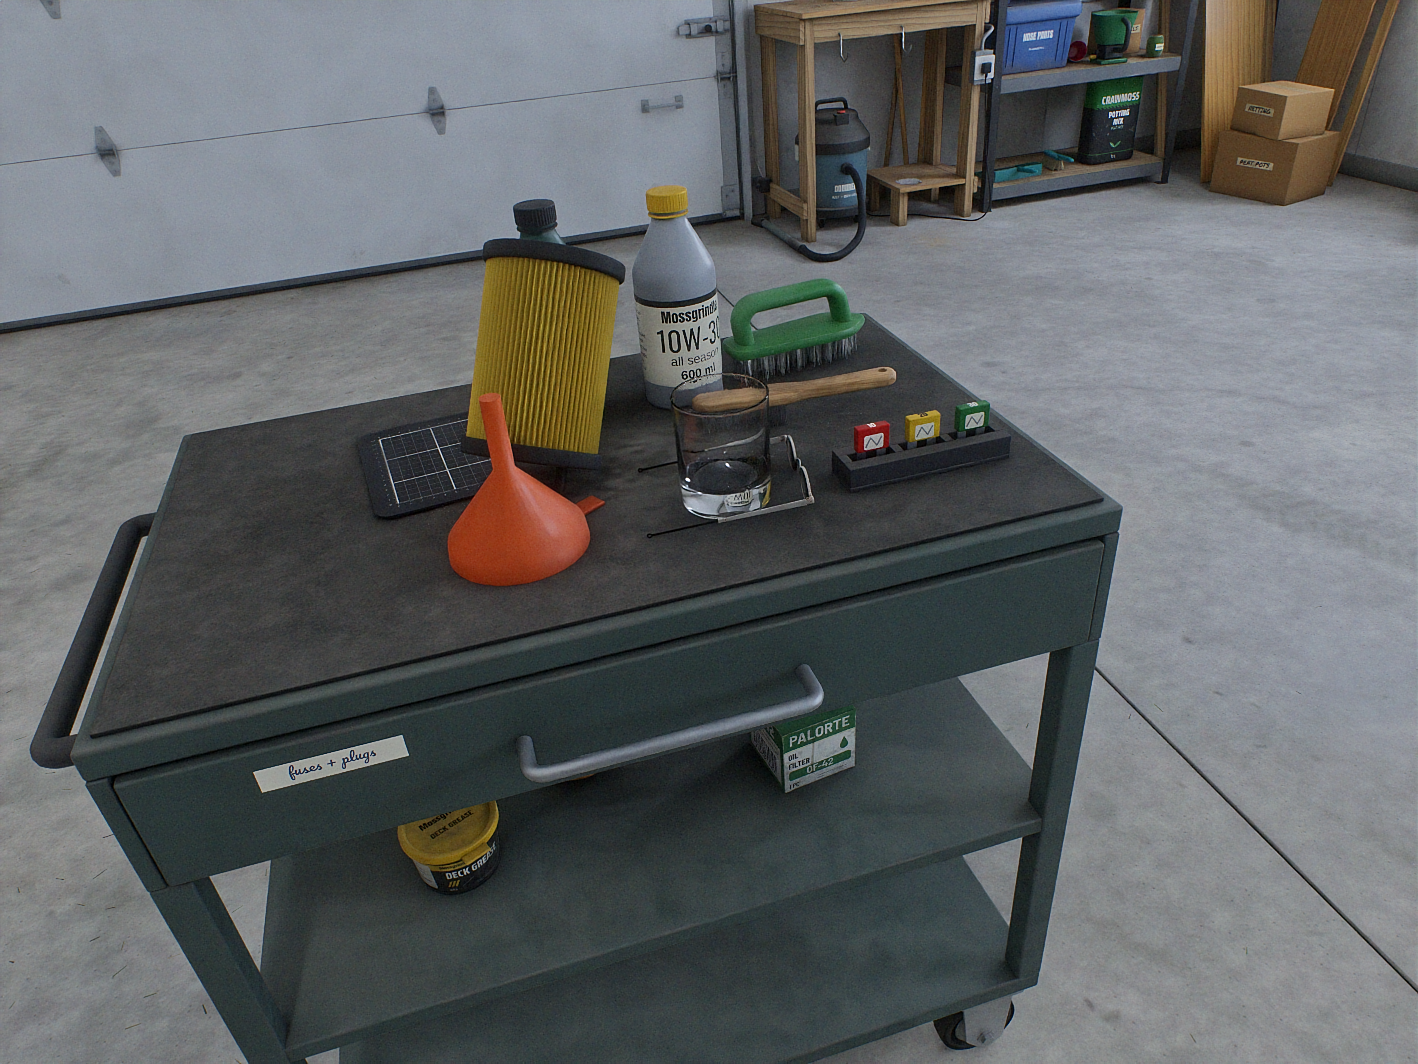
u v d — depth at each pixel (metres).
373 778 0.708
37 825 1.672
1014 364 2.968
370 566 0.790
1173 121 4.385
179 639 0.725
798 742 1.002
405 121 3.940
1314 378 2.743
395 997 0.867
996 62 4.020
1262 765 1.588
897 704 1.132
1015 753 1.056
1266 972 1.293
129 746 0.642
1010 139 4.774
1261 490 2.278
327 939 0.922
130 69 3.597
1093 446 2.510
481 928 0.920
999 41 3.980
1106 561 0.818
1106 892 1.412
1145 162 4.483
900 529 0.779
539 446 0.797
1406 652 1.786
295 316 3.836
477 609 0.729
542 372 0.791
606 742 0.754
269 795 0.689
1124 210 4.222
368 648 0.699
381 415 1.035
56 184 3.710
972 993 1.113
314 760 0.684
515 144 4.099
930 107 4.371
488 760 0.730
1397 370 2.747
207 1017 1.349
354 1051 1.108
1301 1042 1.214
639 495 0.854
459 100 3.957
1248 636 1.854
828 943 1.179
